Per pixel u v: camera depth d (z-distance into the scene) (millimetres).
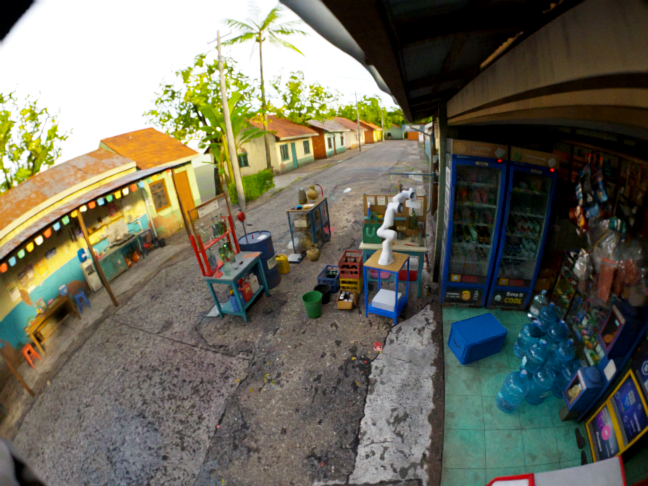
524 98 654
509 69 683
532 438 1812
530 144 2594
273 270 4322
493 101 1009
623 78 159
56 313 3818
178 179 8108
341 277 3976
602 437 1323
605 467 491
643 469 903
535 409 2058
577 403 1679
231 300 3574
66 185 3891
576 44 237
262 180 10842
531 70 515
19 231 2627
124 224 6138
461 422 2149
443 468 1804
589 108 306
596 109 282
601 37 142
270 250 4171
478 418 2145
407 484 1735
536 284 3187
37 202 3049
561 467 1459
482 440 1945
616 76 176
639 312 1163
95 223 5087
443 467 1812
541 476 592
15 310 2655
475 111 1411
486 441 1926
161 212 7569
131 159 5976
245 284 3821
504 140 2699
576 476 529
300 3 249
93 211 4942
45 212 3360
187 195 8722
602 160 2090
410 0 340
